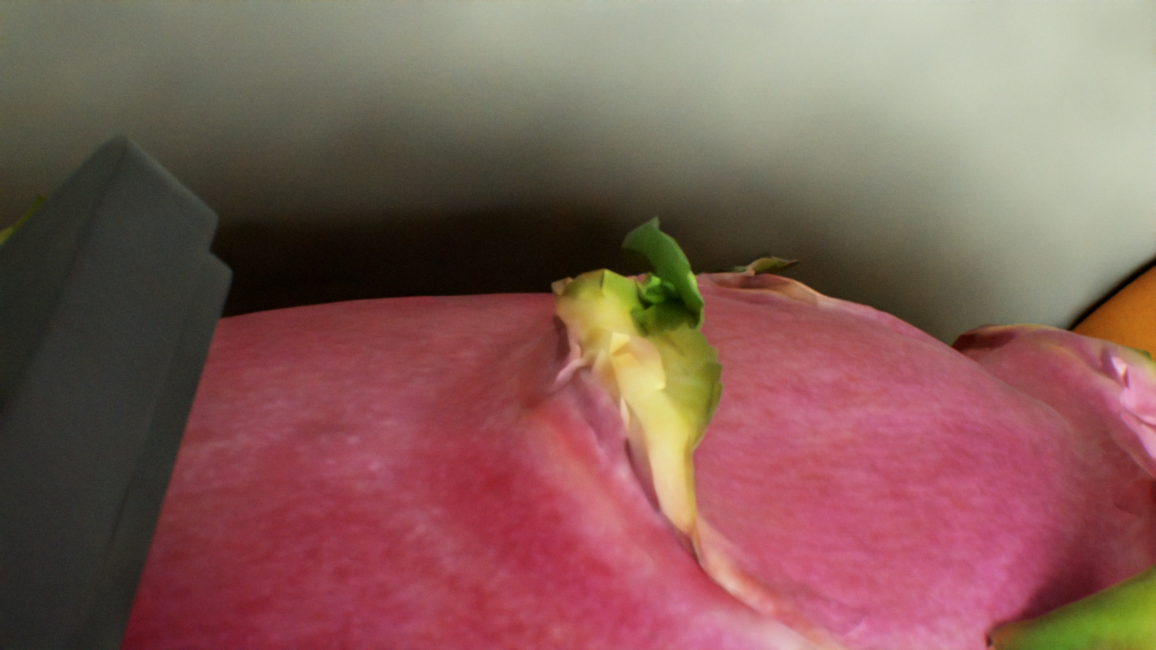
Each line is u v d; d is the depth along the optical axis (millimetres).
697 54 134
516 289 142
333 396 94
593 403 87
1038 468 104
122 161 73
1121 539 102
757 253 147
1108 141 152
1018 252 156
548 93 132
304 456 90
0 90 118
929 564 91
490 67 129
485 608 84
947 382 106
